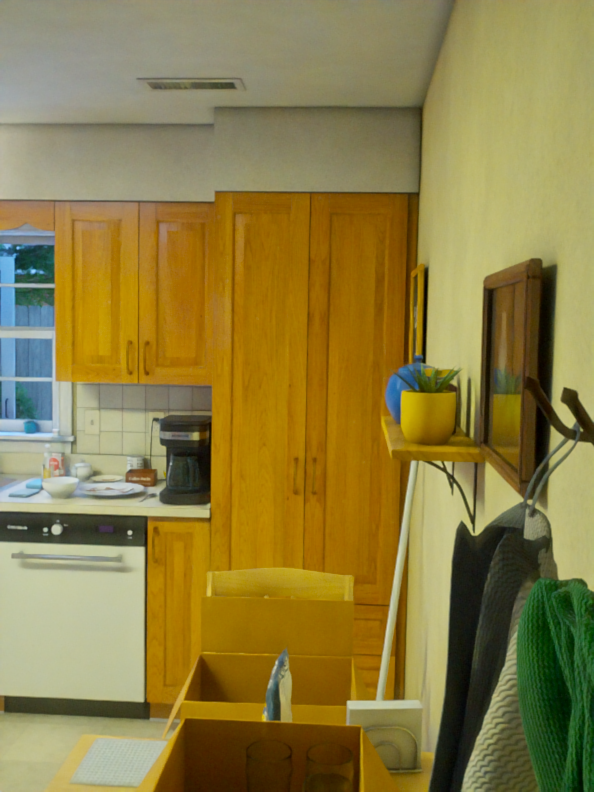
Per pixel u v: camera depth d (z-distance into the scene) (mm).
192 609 3500
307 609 2324
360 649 3443
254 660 2340
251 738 1548
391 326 3338
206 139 3601
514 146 1291
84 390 4065
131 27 2431
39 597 3528
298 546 3428
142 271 3689
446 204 2272
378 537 3409
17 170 3665
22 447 4101
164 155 3618
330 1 2208
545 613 528
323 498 3408
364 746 1474
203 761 1558
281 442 3407
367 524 3404
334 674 2335
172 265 3679
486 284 1326
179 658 3518
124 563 3493
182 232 3666
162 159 3620
